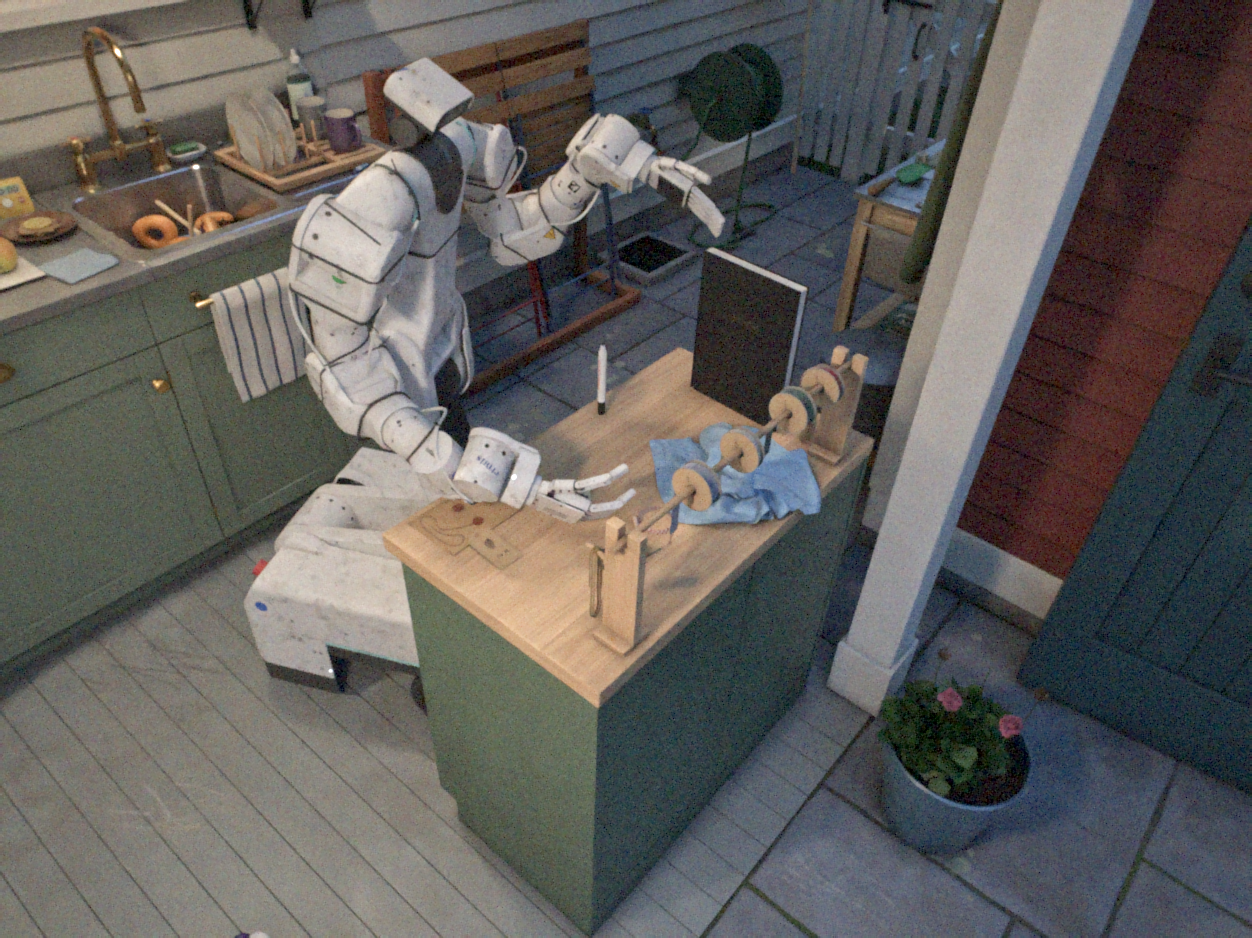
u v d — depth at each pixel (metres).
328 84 2.659
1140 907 1.898
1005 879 1.930
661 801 1.753
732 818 2.007
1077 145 1.330
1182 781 2.131
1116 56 1.262
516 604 1.391
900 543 1.917
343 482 2.398
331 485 2.216
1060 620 2.141
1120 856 1.982
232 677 2.229
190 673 2.233
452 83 1.446
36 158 2.140
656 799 1.721
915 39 4.212
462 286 3.425
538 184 3.230
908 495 1.842
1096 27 1.243
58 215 2.058
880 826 2.014
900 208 2.699
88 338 1.920
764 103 3.895
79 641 2.291
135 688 2.193
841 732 2.190
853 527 2.748
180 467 2.235
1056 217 1.411
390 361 1.585
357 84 2.730
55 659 2.246
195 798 1.985
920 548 1.889
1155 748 2.197
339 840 1.927
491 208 1.837
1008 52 1.803
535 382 3.251
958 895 1.899
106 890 1.826
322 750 2.088
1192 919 1.884
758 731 2.098
